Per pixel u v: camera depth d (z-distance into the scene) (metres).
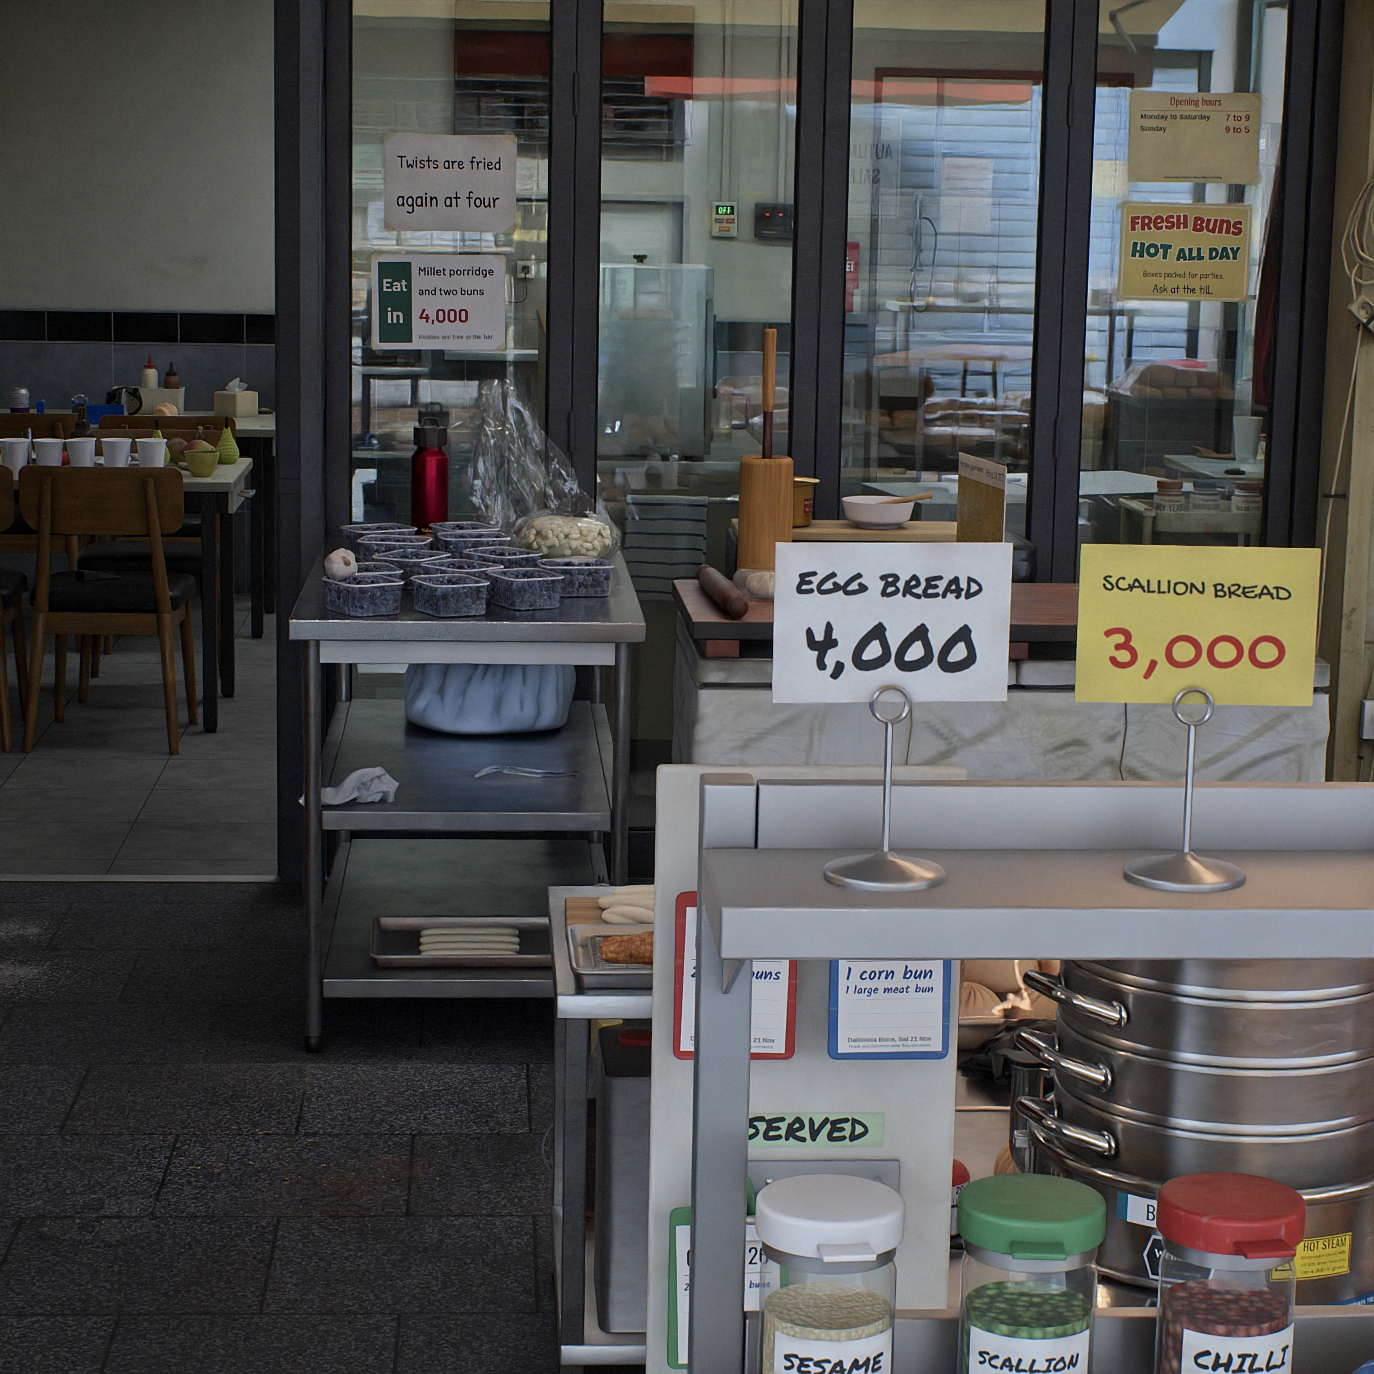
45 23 10.868
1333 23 6.533
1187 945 1.251
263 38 10.931
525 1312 4.216
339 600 5.363
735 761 5.346
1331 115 6.569
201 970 5.978
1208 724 5.395
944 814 1.346
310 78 6.269
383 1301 4.246
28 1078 5.248
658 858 1.961
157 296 11.070
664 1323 2.018
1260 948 1.253
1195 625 1.280
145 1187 4.700
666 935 1.970
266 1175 4.768
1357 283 6.423
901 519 6.064
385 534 6.128
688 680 5.527
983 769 5.378
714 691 5.326
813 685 1.270
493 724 6.088
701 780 1.349
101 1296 4.241
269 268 11.080
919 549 1.267
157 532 8.092
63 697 8.583
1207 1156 2.189
